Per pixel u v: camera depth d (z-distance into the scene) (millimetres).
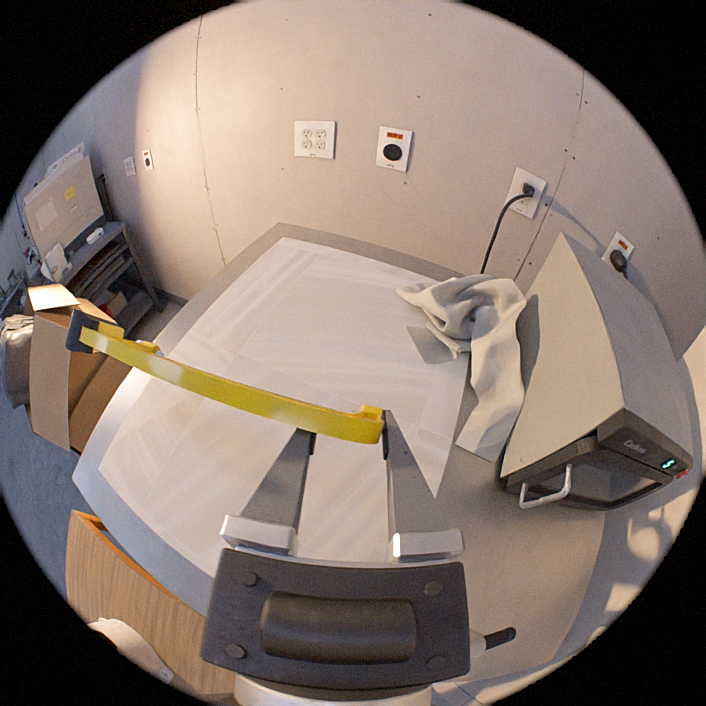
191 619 200
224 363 336
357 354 357
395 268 470
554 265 278
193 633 182
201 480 248
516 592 179
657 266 347
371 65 367
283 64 395
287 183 772
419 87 391
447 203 643
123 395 293
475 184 561
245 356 344
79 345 130
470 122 424
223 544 211
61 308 598
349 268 460
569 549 199
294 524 93
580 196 412
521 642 122
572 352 202
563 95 206
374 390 329
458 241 722
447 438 297
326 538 228
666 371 135
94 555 204
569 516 229
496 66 244
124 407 284
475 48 218
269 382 325
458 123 441
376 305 411
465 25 153
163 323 1671
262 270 447
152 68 300
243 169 764
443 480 270
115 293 1454
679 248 225
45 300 498
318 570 69
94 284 1072
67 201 673
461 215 653
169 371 131
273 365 339
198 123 609
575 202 435
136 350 133
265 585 61
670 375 132
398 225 766
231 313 386
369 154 610
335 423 127
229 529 82
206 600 167
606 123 177
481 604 177
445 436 299
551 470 179
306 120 564
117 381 861
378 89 431
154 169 831
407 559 80
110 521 189
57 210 625
